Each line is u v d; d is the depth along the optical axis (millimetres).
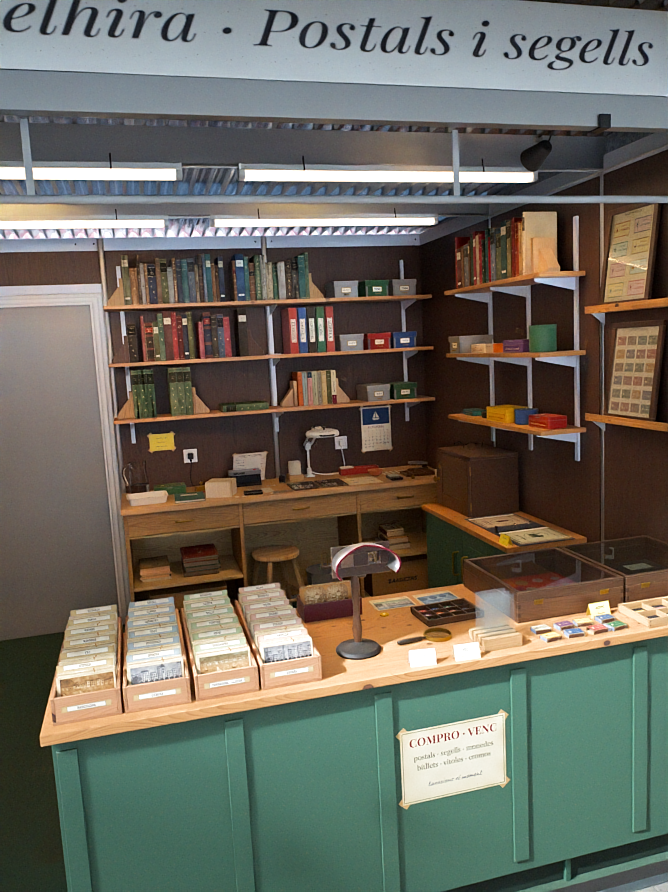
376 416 4997
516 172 2915
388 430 5032
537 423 3326
